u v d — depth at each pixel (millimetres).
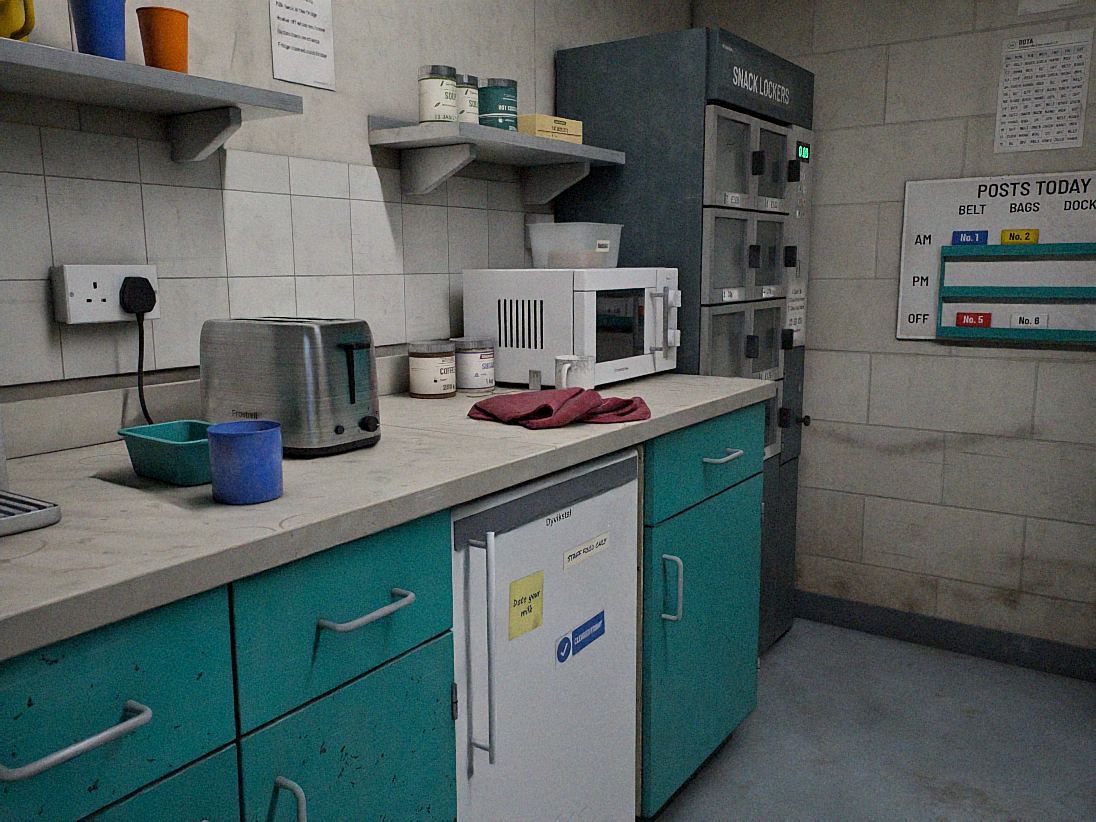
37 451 1354
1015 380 2637
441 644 1234
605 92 2311
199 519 1007
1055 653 2674
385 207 1933
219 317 1621
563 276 1915
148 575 842
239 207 1637
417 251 2025
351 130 1848
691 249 2237
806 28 2831
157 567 852
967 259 2653
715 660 2034
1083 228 2488
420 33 1988
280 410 1312
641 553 1746
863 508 2927
